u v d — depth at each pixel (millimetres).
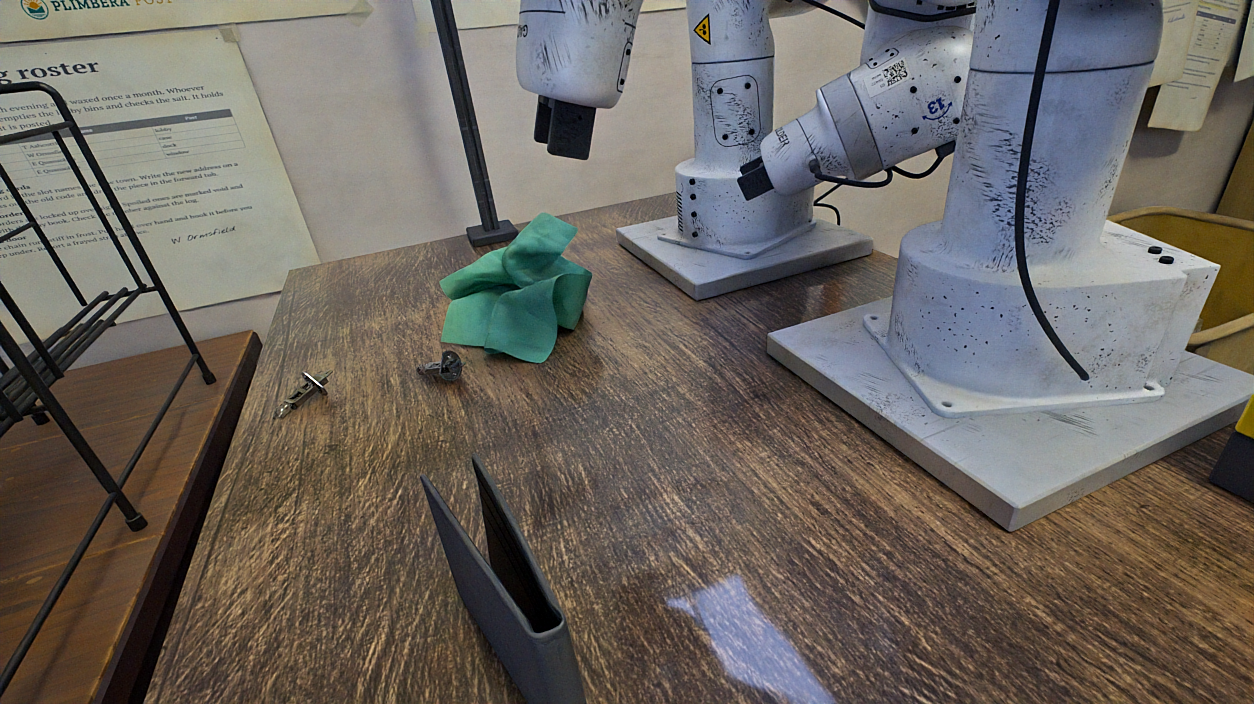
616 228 760
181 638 270
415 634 261
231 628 273
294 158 801
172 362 772
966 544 277
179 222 780
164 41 698
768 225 585
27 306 757
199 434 613
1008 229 310
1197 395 328
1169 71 1293
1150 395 325
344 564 301
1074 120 276
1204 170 1611
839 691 223
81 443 449
